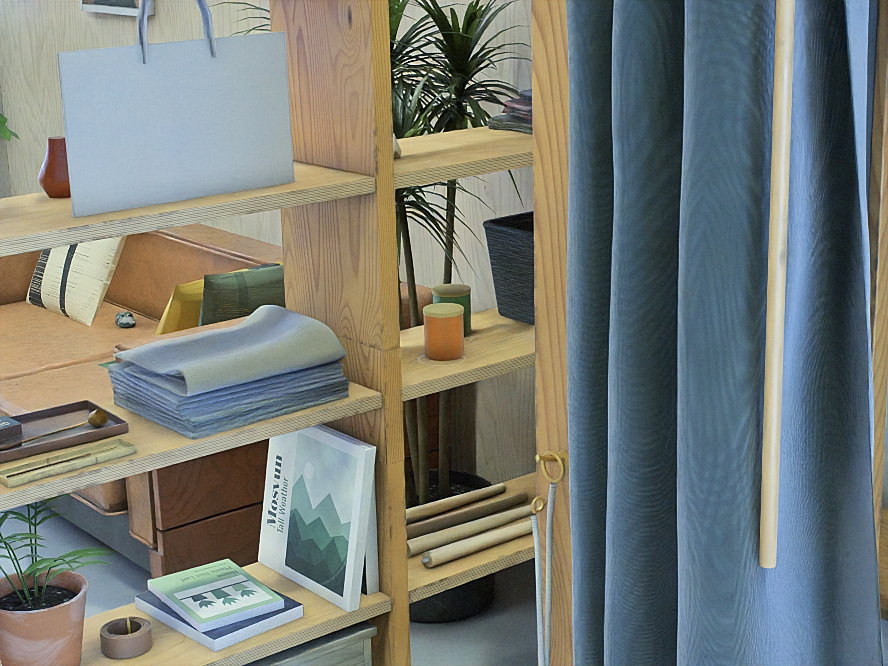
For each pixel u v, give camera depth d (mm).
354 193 2811
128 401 2875
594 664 1745
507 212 4028
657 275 1570
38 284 5162
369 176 2840
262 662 2917
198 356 2836
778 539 1573
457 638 3733
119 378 2871
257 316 3031
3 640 2697
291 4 2935
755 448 1516
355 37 2800
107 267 5134
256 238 4999
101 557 4238
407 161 2981
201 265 4790
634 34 1502
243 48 2688
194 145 2660
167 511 3728
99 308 5175
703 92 1435
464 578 3165
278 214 4872
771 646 1576
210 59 2652
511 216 3437
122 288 5227
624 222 1554
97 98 2537
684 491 1530
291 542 3134
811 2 1490
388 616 3072
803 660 1645
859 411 1578
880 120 1991
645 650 1682
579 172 1602
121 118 2568
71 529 4428
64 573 2813
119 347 3732
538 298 1763
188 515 3767
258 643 2881
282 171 2782
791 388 1574
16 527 4452
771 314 1448
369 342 2945
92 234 2507
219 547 3841
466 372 3061
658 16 1498
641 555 1653
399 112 3546
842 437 1601
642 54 1508
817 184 1534
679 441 1521
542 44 1680
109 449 2675
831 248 1560
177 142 2639
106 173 2570
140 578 4103
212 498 3800
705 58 1428
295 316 2956
